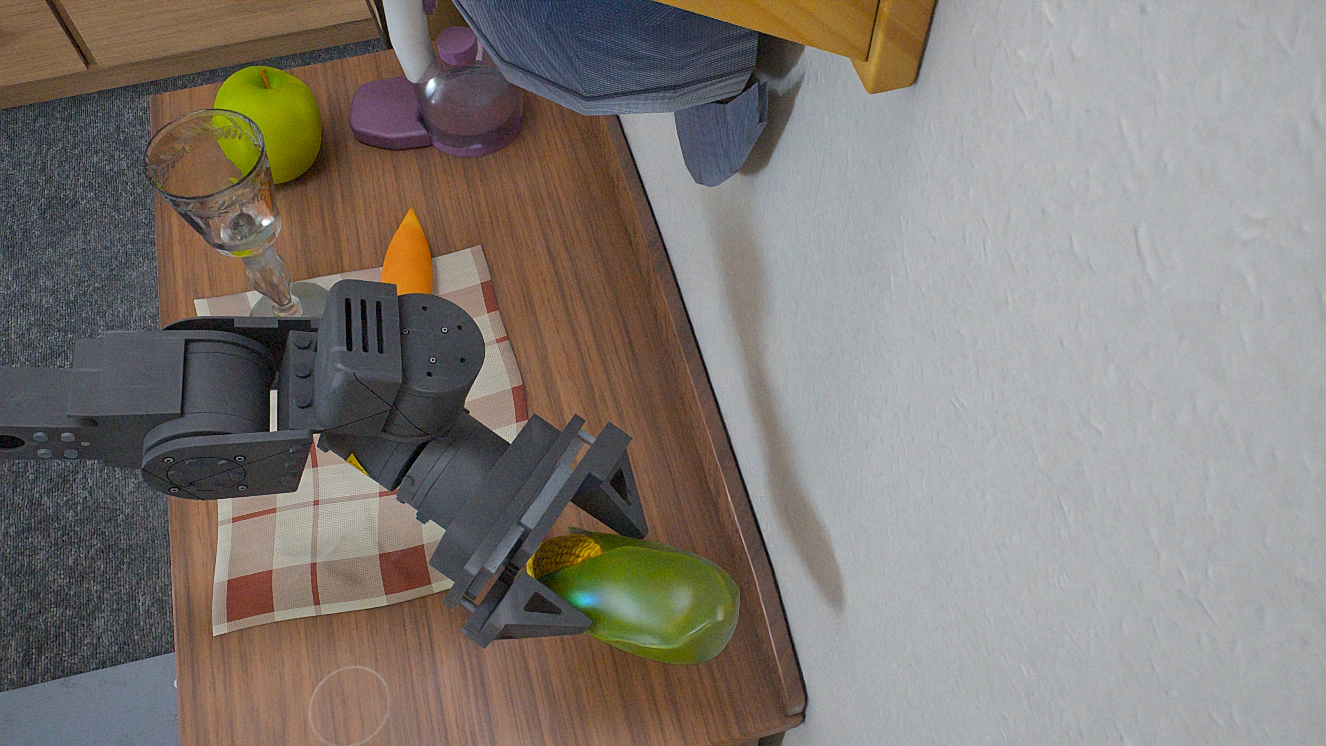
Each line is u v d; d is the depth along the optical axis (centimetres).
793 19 29.9
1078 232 26.0
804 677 72.0
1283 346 20.0
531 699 75.0
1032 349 29.7
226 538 81.0
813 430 54.7
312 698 75.1
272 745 73.5
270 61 219.0
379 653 76.7
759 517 74.3
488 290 92.5
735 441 76.4
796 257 50.3
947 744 45.3
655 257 85.2
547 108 103.4
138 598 161.7
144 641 158.4
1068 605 31.2
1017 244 29.1
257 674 75.9
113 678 154.3
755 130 46.3
